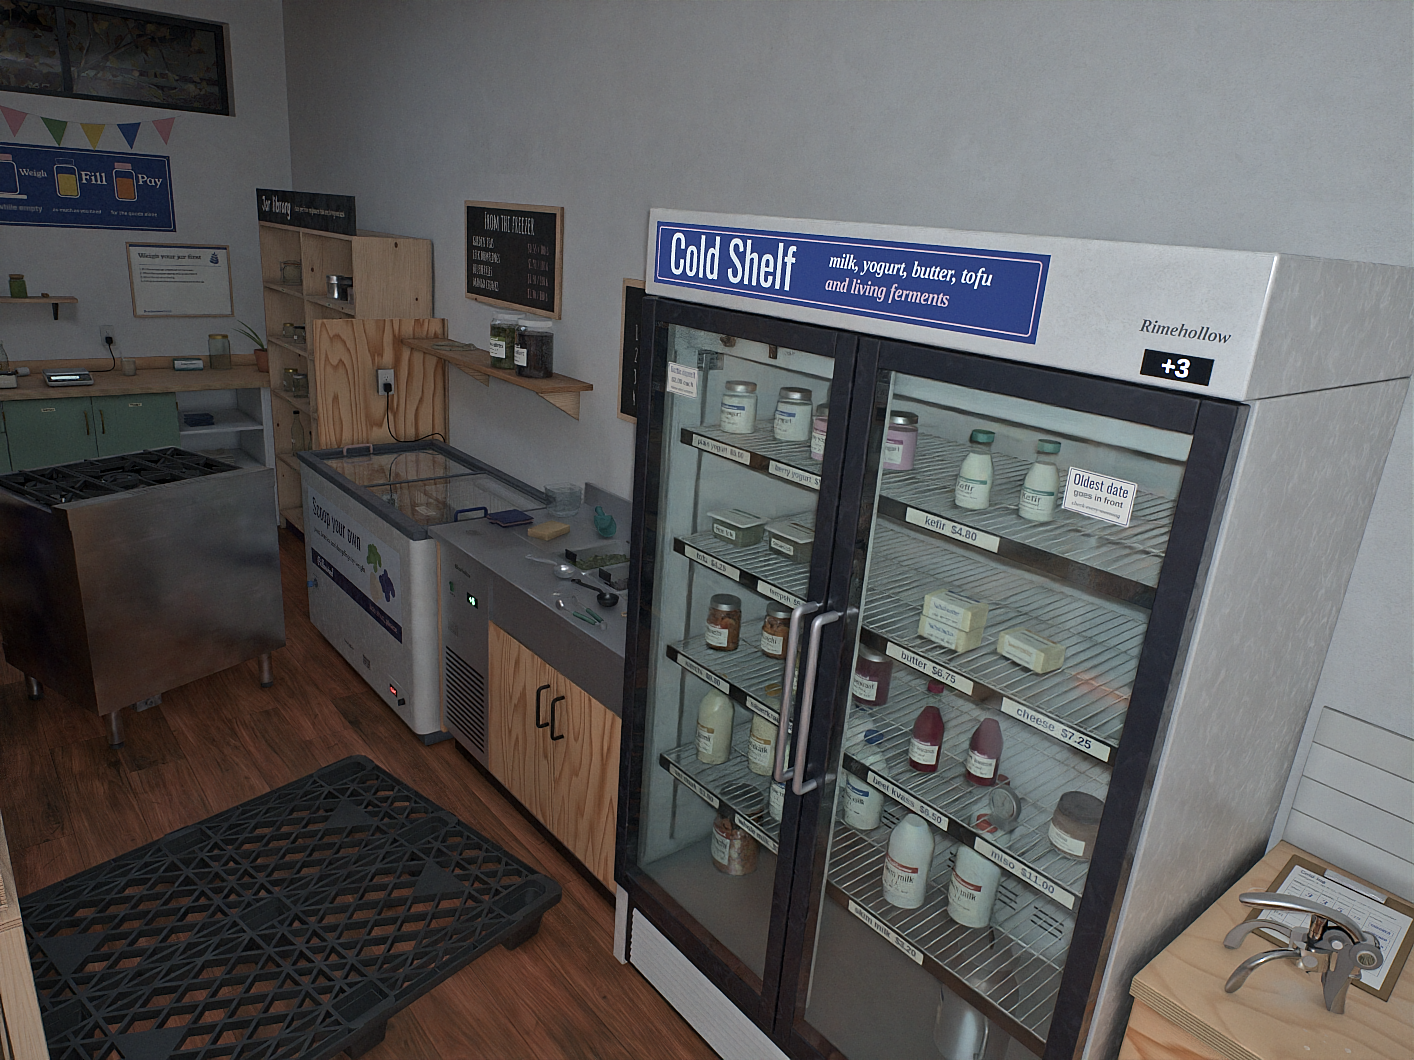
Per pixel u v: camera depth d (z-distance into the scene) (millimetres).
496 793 3344
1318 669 1754
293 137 5695
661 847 2322
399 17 4371
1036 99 2063
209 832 2821
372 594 3679
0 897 1458
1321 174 1674
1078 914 1435
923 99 2282
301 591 4889
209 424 5506
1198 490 1205
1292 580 1491
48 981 2258
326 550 4042
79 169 5128
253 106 5579
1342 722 1755
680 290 1951
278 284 5222
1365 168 1623
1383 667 1714
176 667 3519
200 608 3550
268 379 5559
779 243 1714
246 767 3377
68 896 2536
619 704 2537
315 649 4285
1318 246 1695
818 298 1661
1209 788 1526
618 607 2734
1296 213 1714
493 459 4296
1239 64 1748
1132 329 1246
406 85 4418
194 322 5710
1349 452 1492
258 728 3626
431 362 4467
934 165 2287
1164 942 1619
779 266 1722
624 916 2533
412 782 3368
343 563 3894
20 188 4989
